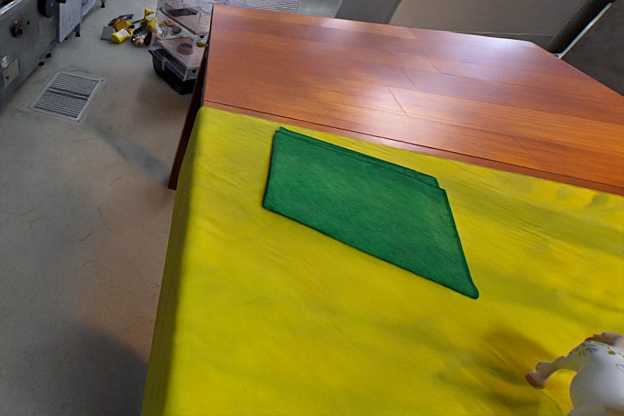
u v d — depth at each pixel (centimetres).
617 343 24.5
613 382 22.8
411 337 30.9
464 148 51.2
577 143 51.8
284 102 61.4
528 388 27.8
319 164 47.5
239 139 53.2
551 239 38.7
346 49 78.3
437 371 28.9
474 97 62.1
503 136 53.3
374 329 31.5
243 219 41.3
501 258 36.9
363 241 37.9
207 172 47.3
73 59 231.5
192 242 38.7
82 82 208.0
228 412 26.8
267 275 35.7
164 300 43.4
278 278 35.4
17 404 83.9
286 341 30.8
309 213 40.5
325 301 33.5
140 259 114.2
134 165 149.7
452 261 36.2
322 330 31.5
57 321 99.0
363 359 29.6
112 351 92.8
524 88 64.3
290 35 84.9
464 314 32.4
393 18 153.3
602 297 33.5
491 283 34.7
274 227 40.4
